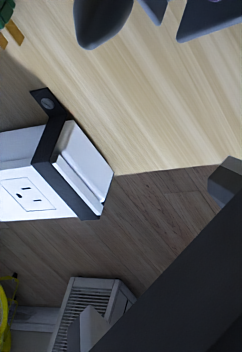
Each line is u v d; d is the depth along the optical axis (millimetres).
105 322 142
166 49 337
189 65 343
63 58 360
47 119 407
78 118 399
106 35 218
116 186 1918
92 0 215
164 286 78
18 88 389
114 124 396
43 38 351
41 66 369
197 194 1855
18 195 420
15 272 2614
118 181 1895
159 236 2092
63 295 2677
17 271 2601
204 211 1916
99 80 367
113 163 428
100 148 418
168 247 2136
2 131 429
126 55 347
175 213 1961
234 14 260
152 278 2346
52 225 2207
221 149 391
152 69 351
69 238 2252
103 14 215
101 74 363
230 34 320
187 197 1878
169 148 402
